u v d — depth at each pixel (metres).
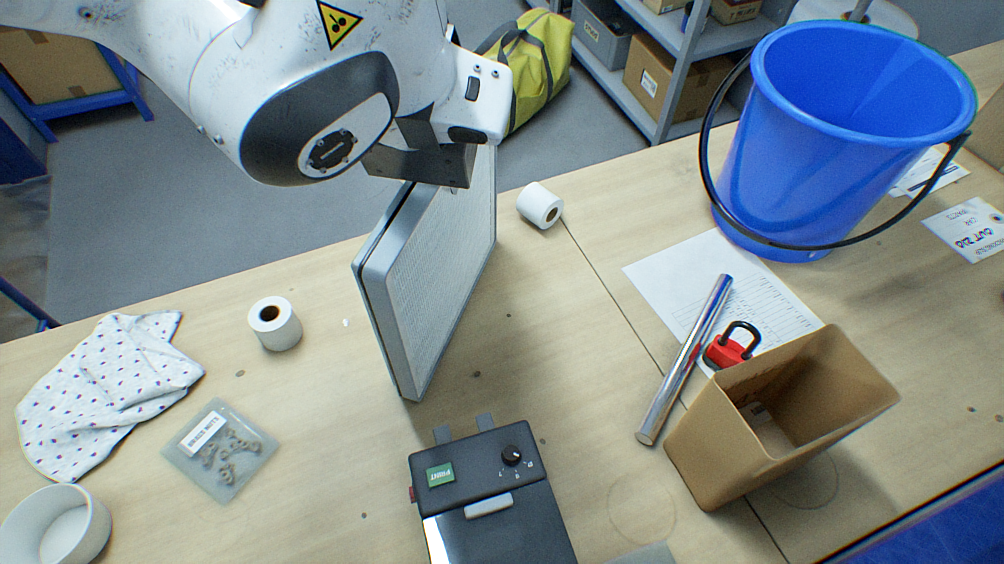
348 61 0.311
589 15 2.493
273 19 0.292
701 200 0.950
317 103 0.306
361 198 2.187
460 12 3.018
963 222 0.922
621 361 0.766
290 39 0.293
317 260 0.866
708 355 0.748
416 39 0.337
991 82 1.154
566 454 0.689
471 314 0.810
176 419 0.712
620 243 0.892
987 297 0.835
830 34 0.796
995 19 1.434
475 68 0.425
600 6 2.677
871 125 0.843
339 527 0.637
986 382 0.752
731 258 0.874
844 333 0.565
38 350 0.770
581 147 2.376
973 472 0.681
